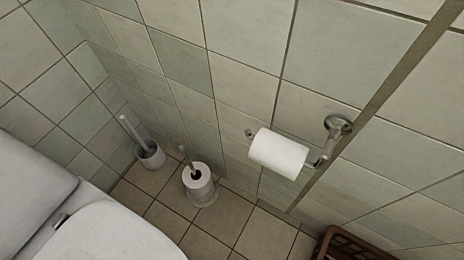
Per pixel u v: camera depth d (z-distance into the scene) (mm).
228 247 977
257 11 333
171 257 558
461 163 352
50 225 648
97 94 835
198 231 1011
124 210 620
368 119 382
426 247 610
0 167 478
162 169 1156
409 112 332
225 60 451
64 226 601
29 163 528
